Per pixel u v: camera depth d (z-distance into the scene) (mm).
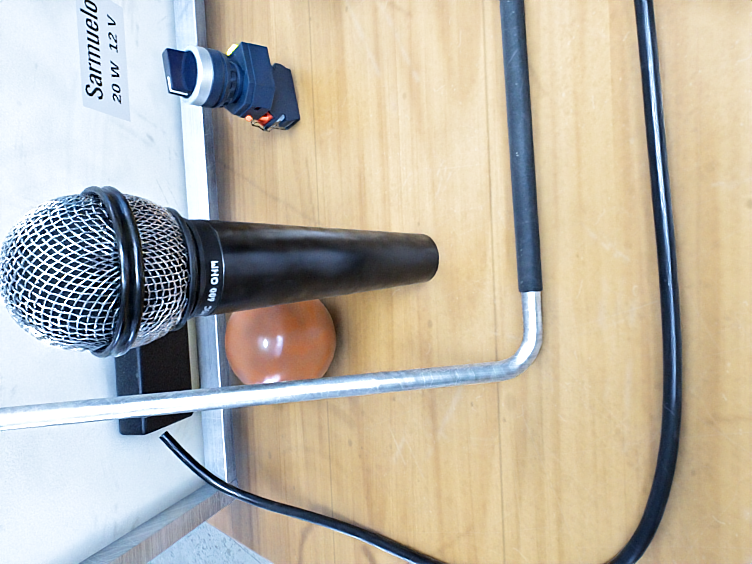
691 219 203
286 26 369
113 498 346
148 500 375
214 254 205
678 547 212
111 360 352
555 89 238
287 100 360
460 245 277
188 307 198
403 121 300
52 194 318
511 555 265
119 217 180
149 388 353
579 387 237
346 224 337
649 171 208
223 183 437
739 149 191
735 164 192
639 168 215
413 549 310
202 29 438
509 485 264
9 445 284
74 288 171
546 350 247
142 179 389
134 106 386
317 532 373
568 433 241
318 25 346
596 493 234
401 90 300
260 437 417
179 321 202
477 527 278
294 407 384
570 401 240
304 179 364
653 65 205
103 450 341
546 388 248
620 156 220
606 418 229
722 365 198
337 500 356
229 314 441
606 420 229
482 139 265
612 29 219
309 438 374
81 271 172
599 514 233
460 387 282
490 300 266
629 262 219
